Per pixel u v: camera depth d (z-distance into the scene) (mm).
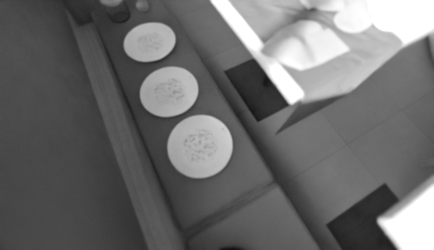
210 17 1481
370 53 443
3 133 235
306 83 408
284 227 551
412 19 494
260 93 1215
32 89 330
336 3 499
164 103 684
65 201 281
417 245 299
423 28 483
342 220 948
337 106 1206
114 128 719
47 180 268
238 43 1385
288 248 531
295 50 415
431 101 1233
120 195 459
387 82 1282
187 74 724
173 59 770
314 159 1076
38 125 303
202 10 1509
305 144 1108
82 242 275
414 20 493
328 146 1106
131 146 694
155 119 671
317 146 1105
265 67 446
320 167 1059
